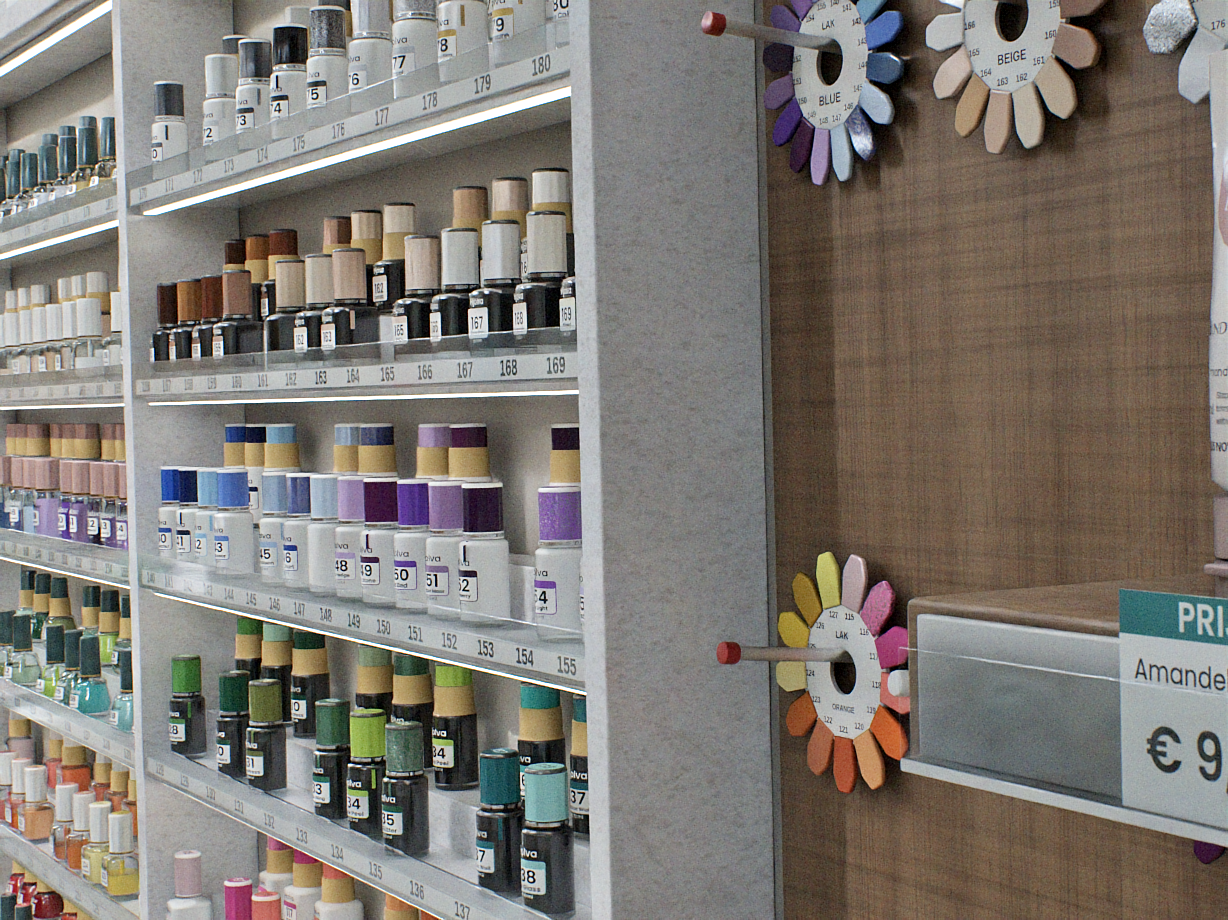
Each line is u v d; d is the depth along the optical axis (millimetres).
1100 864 796
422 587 1193
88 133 1750
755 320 999
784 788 981
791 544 969
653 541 974
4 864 2271
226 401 1435
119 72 1590
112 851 1745
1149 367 764
